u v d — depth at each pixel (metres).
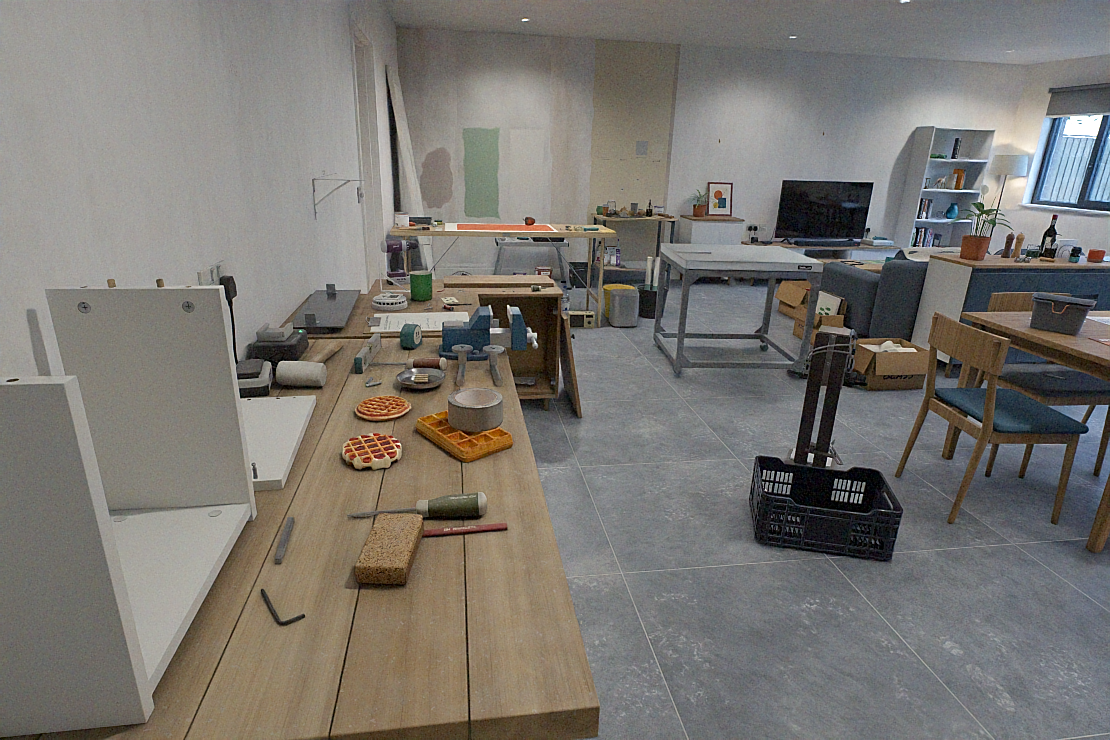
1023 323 2.805
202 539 0.813
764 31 5.846
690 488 2.822
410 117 6.495
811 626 2.014
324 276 2.536
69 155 0.864
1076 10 4.685
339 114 2.959
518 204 6.951
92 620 0.546
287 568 0.810
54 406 0.482
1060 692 1.792
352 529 0.896
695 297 6.585
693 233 6.947
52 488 0.503
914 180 7.392
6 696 0.558
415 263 6.602
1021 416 2.541
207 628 0.706
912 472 3.031
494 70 6.470
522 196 6.929
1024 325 2.771
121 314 0.788
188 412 0.842
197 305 0.799
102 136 0.947
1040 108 7.192
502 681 0.649
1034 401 2.717
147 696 0.593
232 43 1.522
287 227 1.988
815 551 2.398
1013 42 5.994
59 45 0.847
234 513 0.872
